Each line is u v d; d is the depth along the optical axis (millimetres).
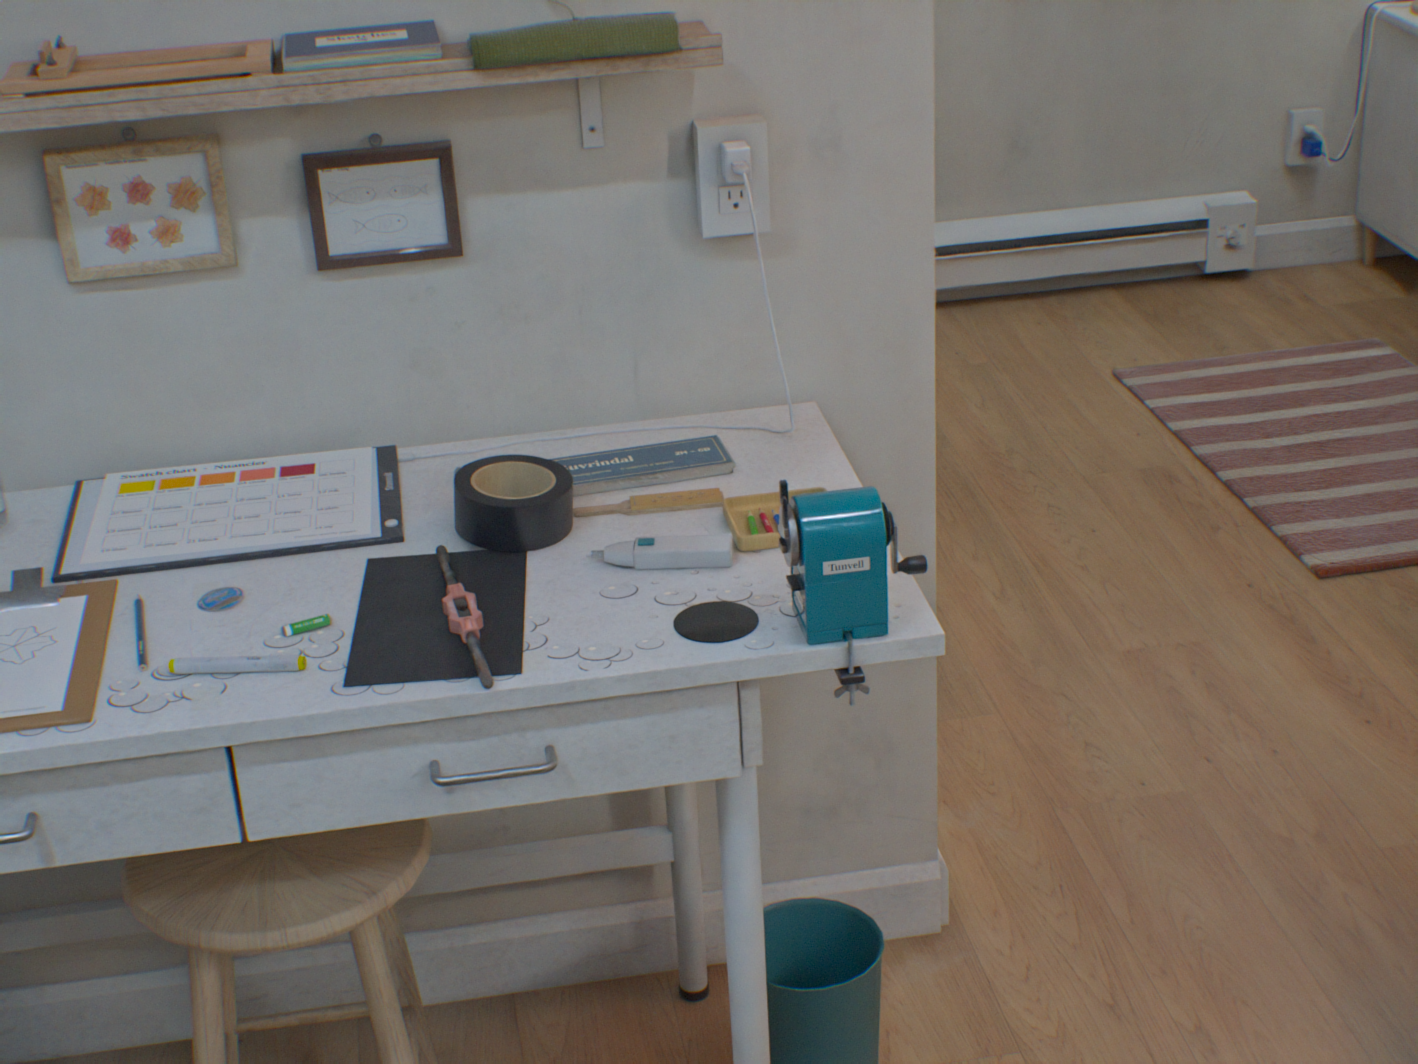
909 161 2249
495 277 2233
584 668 1824
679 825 2472
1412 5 4462
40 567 2004
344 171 2147
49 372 2202
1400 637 3283
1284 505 3694
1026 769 3005
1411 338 4385
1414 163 4470
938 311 4680
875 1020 2291
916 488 2418
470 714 1805
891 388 2360
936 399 4232
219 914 2022
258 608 1958
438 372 2269
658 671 1816
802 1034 2242
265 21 2084
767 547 2006
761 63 2179
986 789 2965
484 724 1825
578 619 1904
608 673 1814
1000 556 3602
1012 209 4667
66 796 1792
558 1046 2521
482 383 2282
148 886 2070
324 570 2021
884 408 2369
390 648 1871
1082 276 4762
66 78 1972
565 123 2174
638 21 2019
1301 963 2586
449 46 2105
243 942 1994
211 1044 2095
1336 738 3034
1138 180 4684
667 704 1845
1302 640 3291
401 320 2237
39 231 2137
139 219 2138
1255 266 4802
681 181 2220
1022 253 4641
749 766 1908
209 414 2249
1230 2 4541
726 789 1927
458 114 2153
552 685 1806
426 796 1847
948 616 3422
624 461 2179
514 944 2585
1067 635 3345
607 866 2489
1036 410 4155
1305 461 3862
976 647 3326
